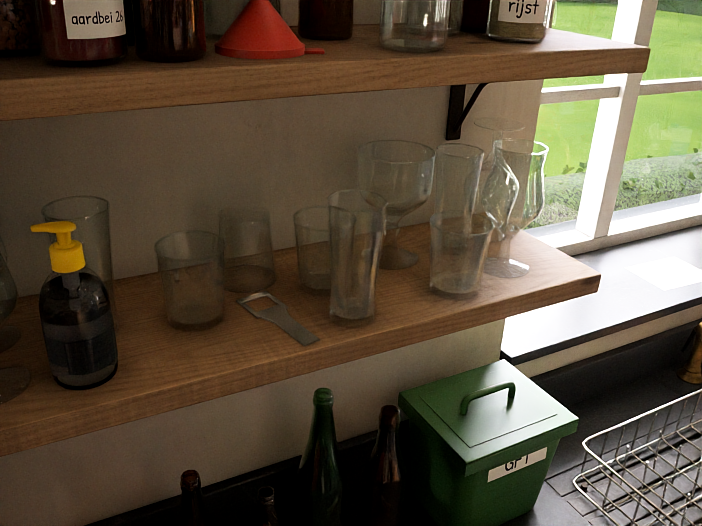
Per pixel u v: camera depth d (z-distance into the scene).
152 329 0.733
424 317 0.780
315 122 0.883
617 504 1.165
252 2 0.593
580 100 1.482
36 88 0.482
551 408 1.084
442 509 1.080
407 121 0.952
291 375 0.709
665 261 1.652
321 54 0.618
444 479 1.047
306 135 0.884
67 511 0.941
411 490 1.187
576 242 1.656
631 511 1.157
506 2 0.729
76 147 0.750
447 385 1.133
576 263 0.928
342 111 0.895
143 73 0.514
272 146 0.867
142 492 0.992
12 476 0.877
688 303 1.473
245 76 0.554
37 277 0.788
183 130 0.802
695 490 1.213
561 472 1.242
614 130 1.563
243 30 0.587
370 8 0.854
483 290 0.846
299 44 0.609
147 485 0.991
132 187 0.800
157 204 0.824
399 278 0.867
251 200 0.884
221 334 0.730
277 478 1.088
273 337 0.729
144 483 0.987
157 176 0.809
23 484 0.890
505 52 0.677
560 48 0.724
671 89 1.616
